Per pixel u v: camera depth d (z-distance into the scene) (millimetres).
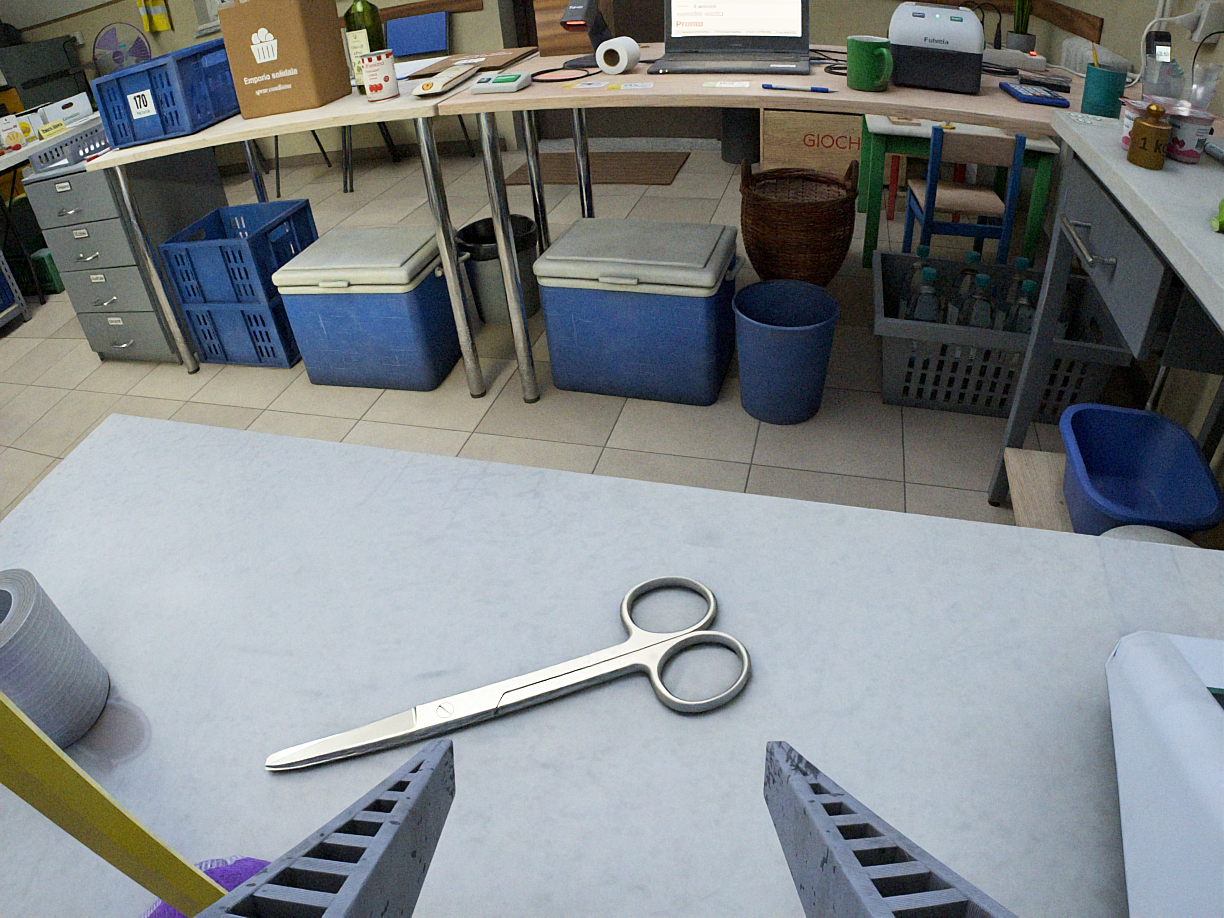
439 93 1424
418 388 1929
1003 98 1188
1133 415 1169
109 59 3632
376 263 1746
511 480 289
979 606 221
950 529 249
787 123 2848
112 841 70
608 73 1428
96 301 2099
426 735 200
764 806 179
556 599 240
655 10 3274
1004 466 1362
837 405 1744
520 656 223
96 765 193
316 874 87
